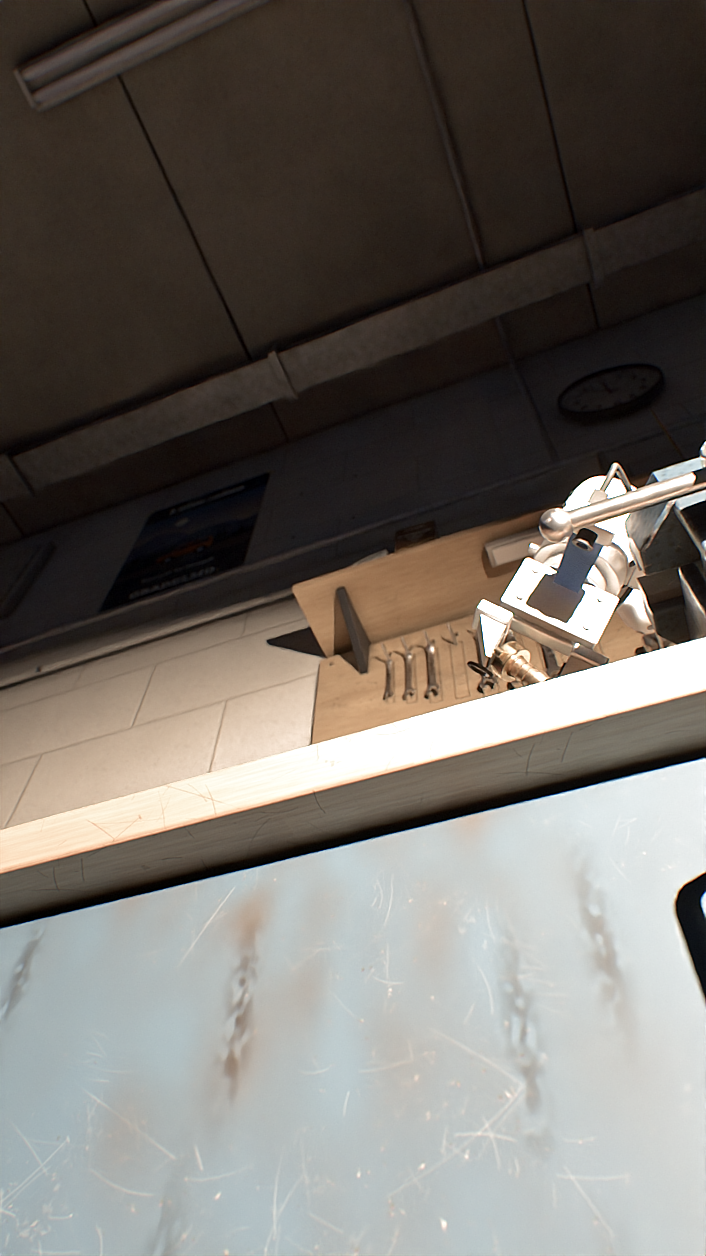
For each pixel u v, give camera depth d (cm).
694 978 34.7
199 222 277.9
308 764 48.5
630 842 41.1
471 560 174.0
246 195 273.0
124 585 266.8
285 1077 37.8
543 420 250.7
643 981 35.4
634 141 261.9
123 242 281.9
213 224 278.1
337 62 252.2
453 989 38.3
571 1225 29.4
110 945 48.4
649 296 287.7
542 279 273.1
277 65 252.9
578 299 288.8
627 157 264.4
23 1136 40.4
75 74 247.6
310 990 41.0
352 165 267.5
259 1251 32.4
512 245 279.6
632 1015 34.4
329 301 291.1
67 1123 40.1
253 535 261.4
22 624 272.4
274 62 252.5
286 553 226.2
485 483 230.8
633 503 49.4
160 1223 34.7
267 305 292.3
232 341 299.6
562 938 38.3
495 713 46.1
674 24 245.1
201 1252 33.2
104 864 50.6
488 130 261.2
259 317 294.6
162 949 46.7
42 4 245.9
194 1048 40.8
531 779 45.8
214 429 318.3
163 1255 33.6
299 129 262.2
